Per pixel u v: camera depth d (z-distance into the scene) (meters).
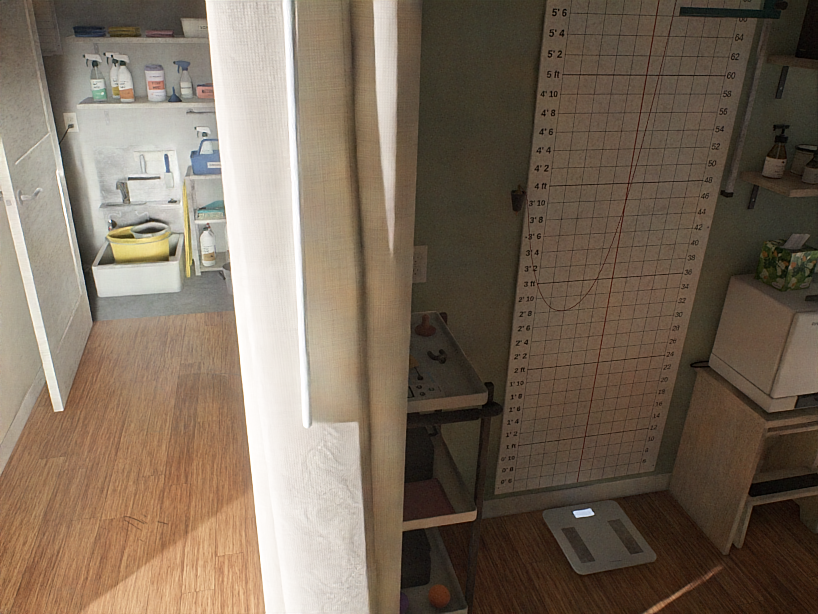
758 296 2.009
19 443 2.687
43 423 2.815
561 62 1.736
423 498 1.739
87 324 3.511
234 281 0.667
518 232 1.930
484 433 1.601
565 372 2.176
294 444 0.673
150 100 3.912
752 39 1.833
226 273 3.996
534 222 1.917
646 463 2.446
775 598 2.070
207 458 2.635
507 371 2.124
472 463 2.263
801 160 1.956
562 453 2.326
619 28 1.733
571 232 1.959
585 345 2.148
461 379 1.634
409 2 0.523
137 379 3.155
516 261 1.969
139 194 4.330
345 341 0.639
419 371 1.664
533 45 1.711
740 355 2.104
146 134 4.189
